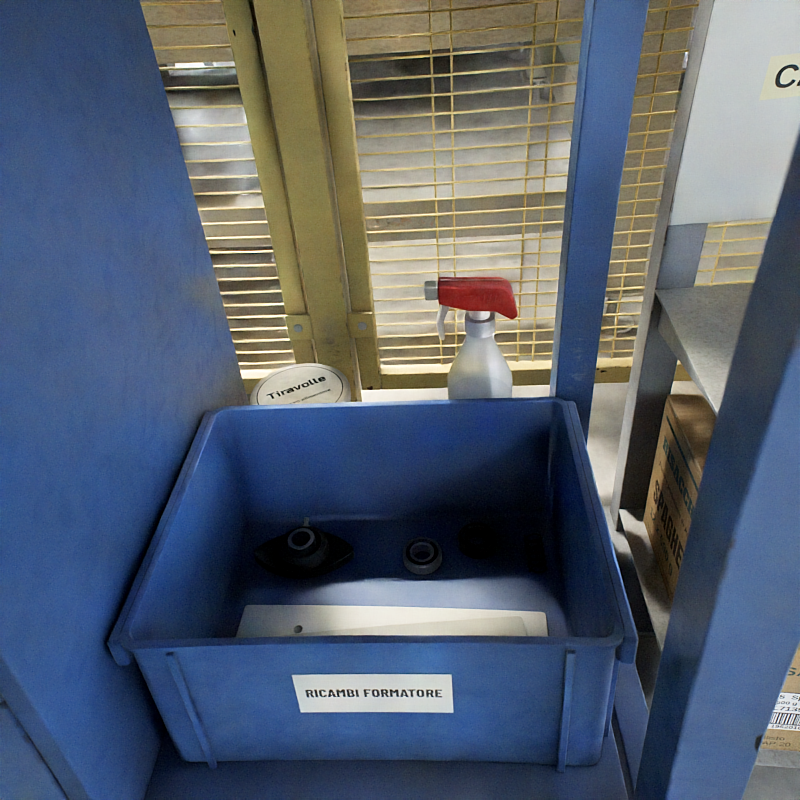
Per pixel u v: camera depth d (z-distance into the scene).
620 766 0.615
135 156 0.627
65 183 0.515
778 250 0.290
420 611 0.718
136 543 0.602
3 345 0.439
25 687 0.458
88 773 0.532
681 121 0.723
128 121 0.619
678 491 0.841
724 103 0.690
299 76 0.799
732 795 0.483
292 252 0.941
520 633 0.679
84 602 0.522
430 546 0.782
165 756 0.649
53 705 0.487
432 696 0.563
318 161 0.853
